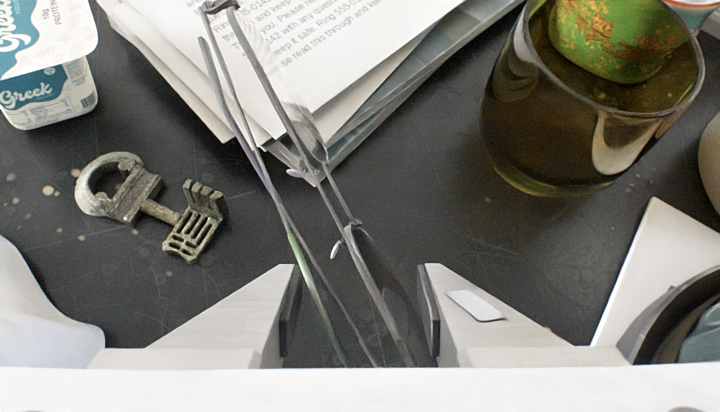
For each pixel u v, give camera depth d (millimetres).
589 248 278
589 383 79
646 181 300
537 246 275
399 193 281
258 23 285
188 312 244
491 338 111
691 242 278
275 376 81
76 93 264
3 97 247
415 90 312
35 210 258
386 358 243
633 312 258
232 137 260
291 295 139
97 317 239
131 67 300
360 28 290
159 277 250
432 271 151
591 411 73
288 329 129
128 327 238
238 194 272
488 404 74
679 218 284
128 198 259
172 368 94
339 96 279
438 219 277
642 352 226
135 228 259
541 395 76
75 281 245
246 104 261
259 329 115
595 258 275
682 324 231
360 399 75
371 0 300
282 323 127
